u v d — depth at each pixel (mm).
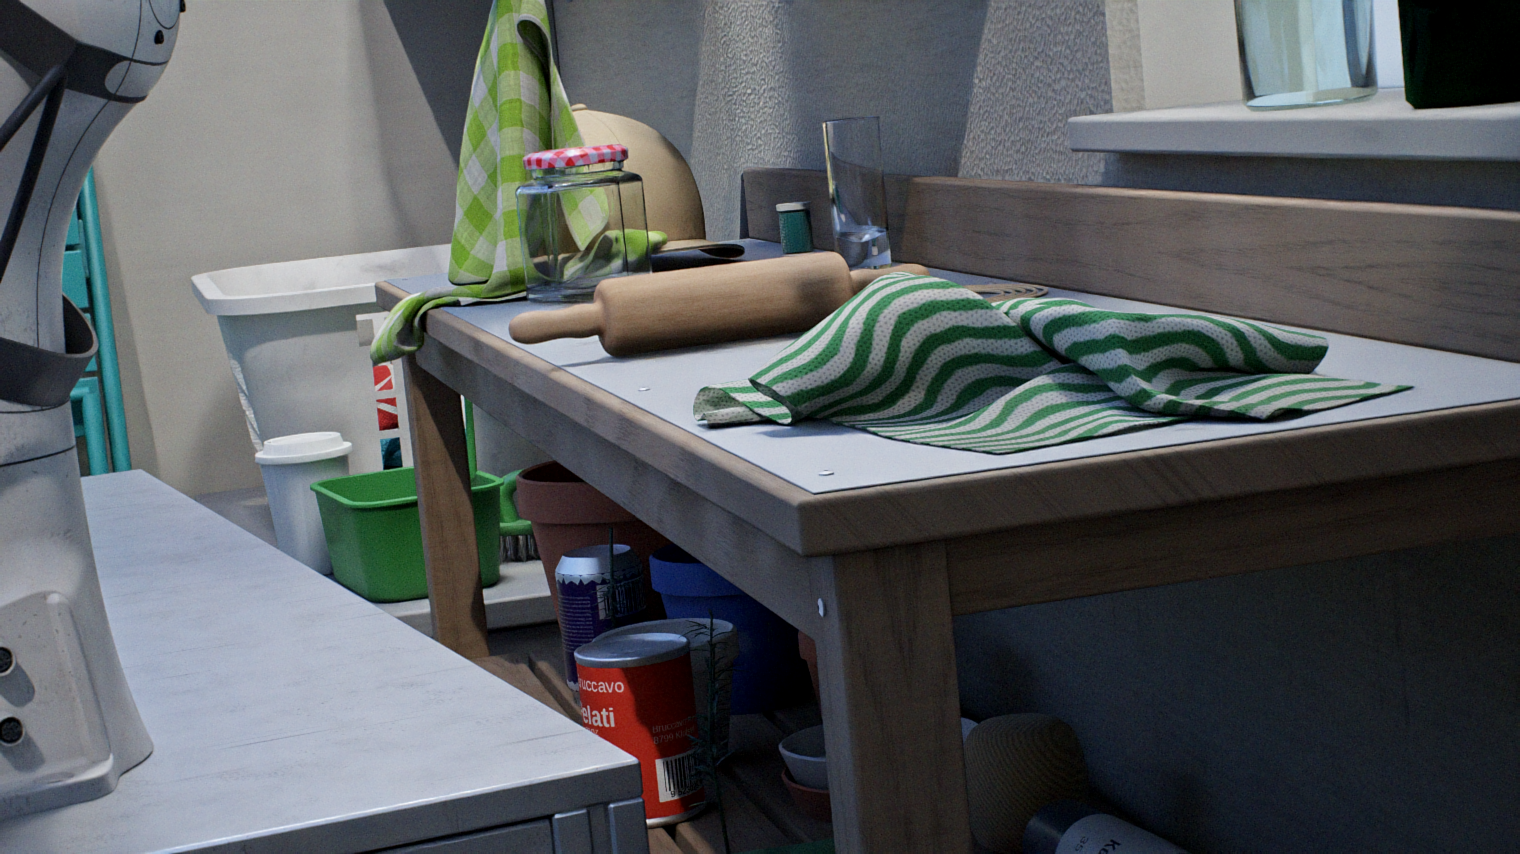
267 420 2803
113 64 1149
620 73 3055
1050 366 1110
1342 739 1416
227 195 3348
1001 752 1600
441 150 3402
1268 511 1024
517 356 1578
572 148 1939
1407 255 1204
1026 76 1758
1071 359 1127
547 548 2205
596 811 1147
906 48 2001
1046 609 1852
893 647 986
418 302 1980
